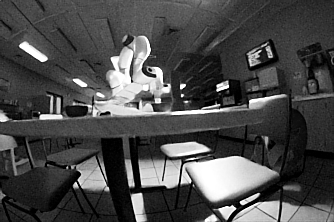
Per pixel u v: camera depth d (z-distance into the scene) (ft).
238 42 9.755
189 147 3.572
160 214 2.343
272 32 5.769
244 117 0.650
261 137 2.808
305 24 2.805
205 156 2.916
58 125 0.441
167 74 20.375
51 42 6.562
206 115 0.594
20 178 0.826
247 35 8.386
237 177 1.456
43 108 11.150
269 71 5.839
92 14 5.576
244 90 10.137
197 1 5.582
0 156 2.504
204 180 1.550
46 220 1.143
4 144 0.748
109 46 9.712
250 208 1.960
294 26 3.731
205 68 17.140
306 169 2.295
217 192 1.205
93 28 7.047
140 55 2.517
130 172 4.896
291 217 1.027
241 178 1.399
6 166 1.962
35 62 8.088
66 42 7.173
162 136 14.933
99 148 9.119
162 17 7.222
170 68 17.727
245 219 1.671
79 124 0.468
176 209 2.513
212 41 10.430
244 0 4.452
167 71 18.790
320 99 2.439
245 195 1.047
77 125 0.465
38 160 4.484
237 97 9.702
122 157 1.186
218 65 16.572
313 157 2.696
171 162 6.054
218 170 1.811
